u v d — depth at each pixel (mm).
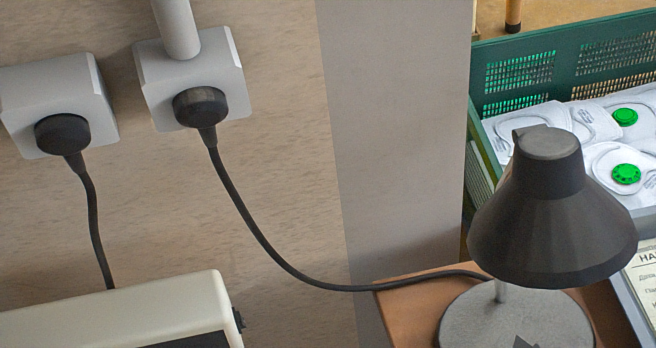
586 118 1919
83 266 1196
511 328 1173
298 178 1140
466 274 1227
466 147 1846
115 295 1107
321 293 1372
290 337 1461
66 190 1070
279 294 1350
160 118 931
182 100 903
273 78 992
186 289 1107
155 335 1085
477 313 1187
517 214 878
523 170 861
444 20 975
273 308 1379
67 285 1223
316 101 1035
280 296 1355
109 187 1081
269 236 1227
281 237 1235
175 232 1178
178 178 1093
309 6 922
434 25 978
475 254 911
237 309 1360
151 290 1108
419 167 1172
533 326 1173
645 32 1860
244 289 1320
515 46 1816
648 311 1195
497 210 894
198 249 1218
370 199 1206
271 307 1375
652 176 1815
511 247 882
